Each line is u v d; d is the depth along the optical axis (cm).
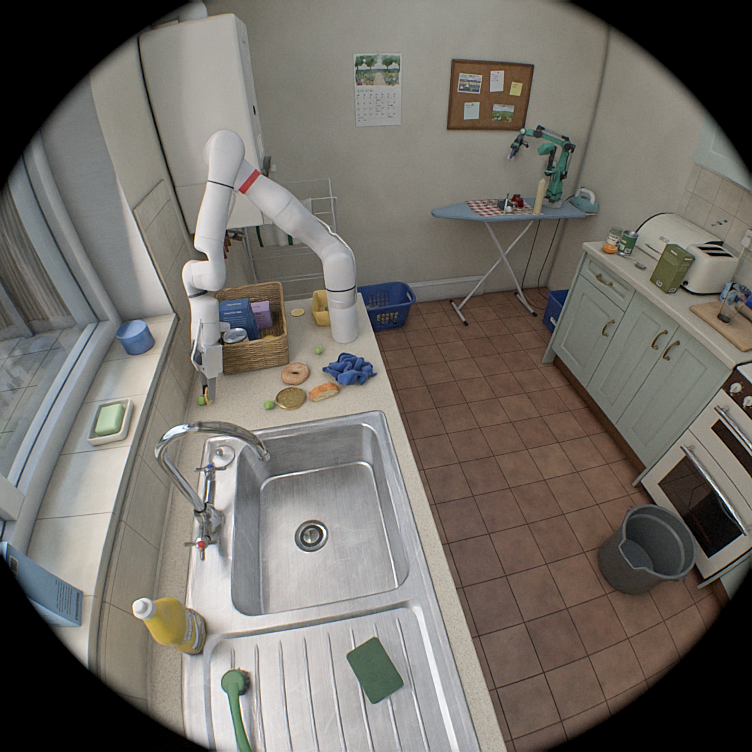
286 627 64.5
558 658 126.2
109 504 61.3
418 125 217.0
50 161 70.8
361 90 197.5
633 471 186.5
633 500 174.2
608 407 194.2
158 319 104.0
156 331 99.6
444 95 207.2
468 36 185.6
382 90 199.4
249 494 94.2
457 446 201.6
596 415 213.9
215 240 85.9
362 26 174.4
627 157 210.9
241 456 94.1
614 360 185.2
